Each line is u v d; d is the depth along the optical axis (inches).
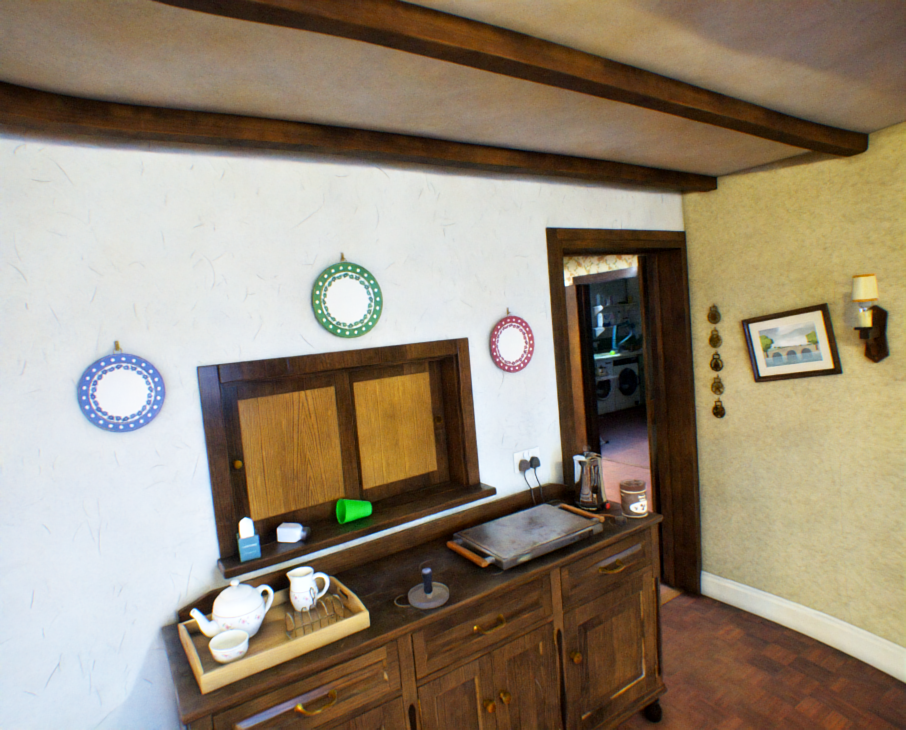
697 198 111.72
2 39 42.06
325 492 75.95
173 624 61.18
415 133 69.05
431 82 54.69
